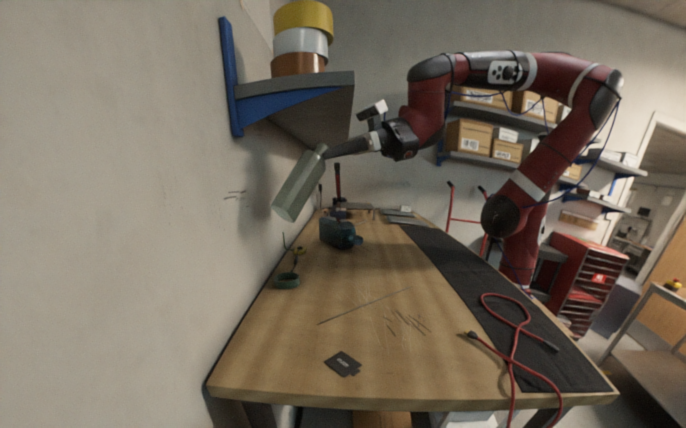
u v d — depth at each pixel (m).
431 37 0.824
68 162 0.117
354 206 1.295
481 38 0.750
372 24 0.836
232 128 0.358
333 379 0.350
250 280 0.548
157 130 0.199
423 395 0.313
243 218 0.477
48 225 0.117
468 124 1.000
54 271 0.129
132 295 0.217
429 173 1.437
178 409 0.302
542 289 1.563
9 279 0.096
